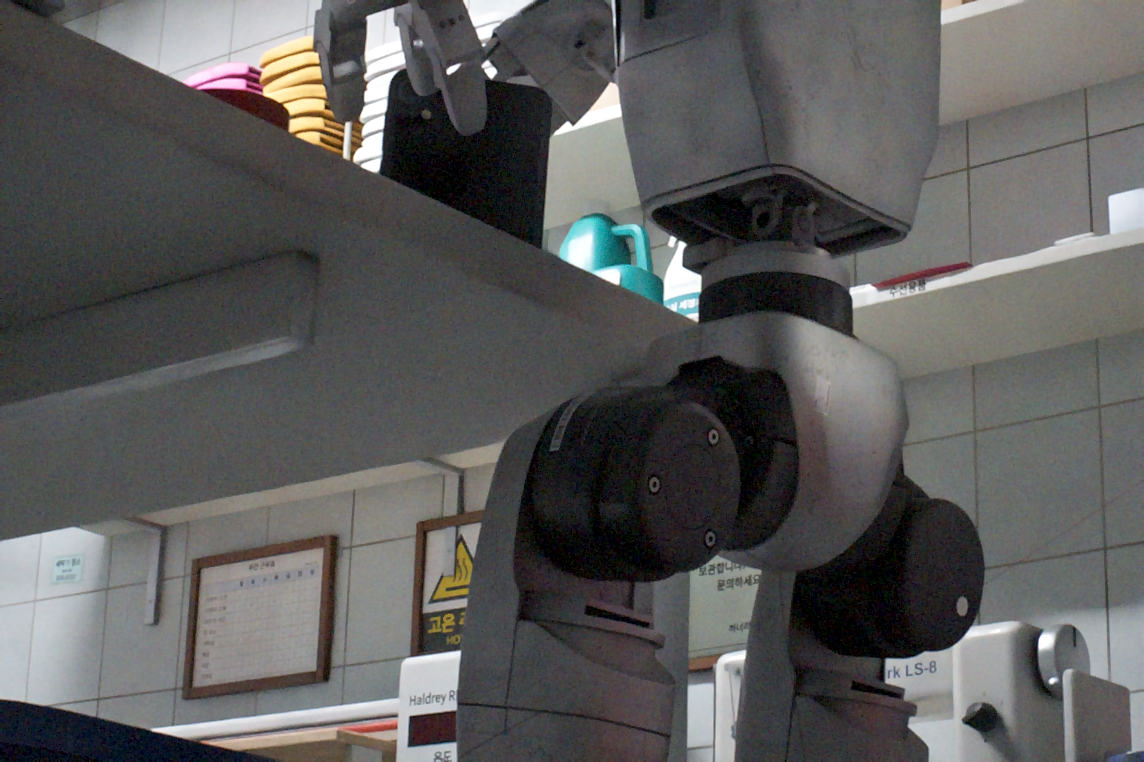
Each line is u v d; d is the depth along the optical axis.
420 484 4.432
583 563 1.382
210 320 1.586
